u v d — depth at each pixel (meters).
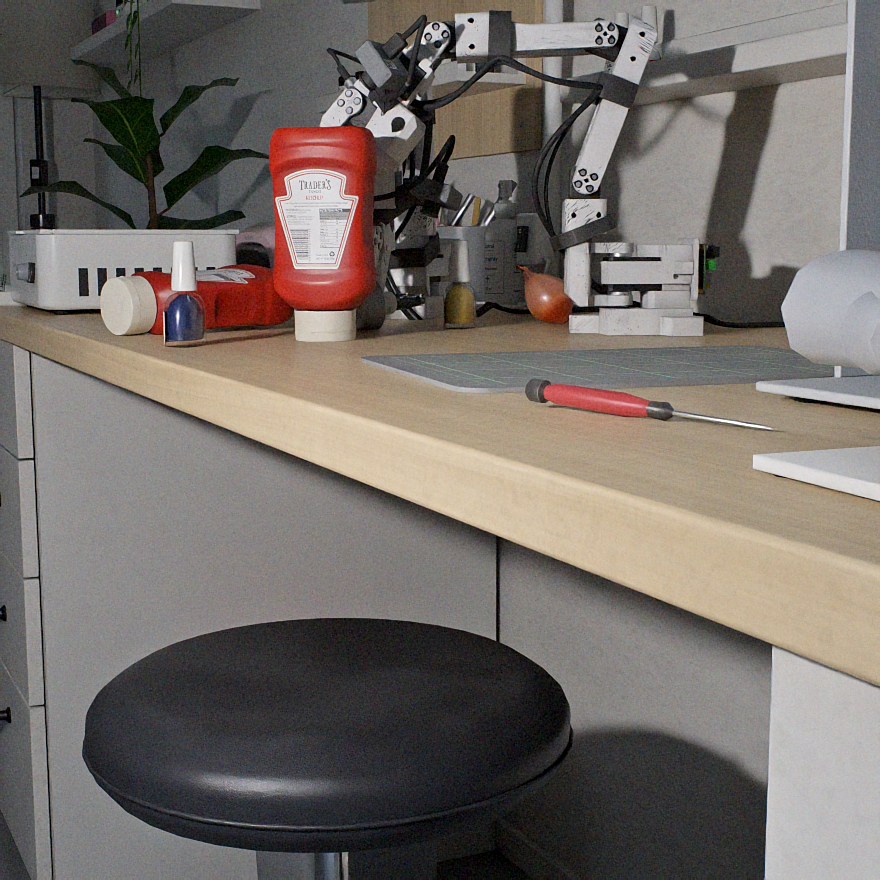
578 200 1.137
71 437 1.614
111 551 1.651
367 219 1.095
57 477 1.612
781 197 1.335
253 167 2.727
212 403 0.827
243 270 1.247
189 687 0.998
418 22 1.068
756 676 1.415
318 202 1.079
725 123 1.404
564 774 1.780
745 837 1.449
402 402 0.682
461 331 1.215
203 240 1.543
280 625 1.160
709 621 1.481
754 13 1.353
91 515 1.635
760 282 1.371
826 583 0.353
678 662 1.537
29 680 1.639
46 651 1.633
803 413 0.635
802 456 0.467
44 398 1.595
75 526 1.629
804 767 0.392
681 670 1.533
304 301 1.091
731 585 0.388
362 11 2.202
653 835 1.604
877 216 0.705
